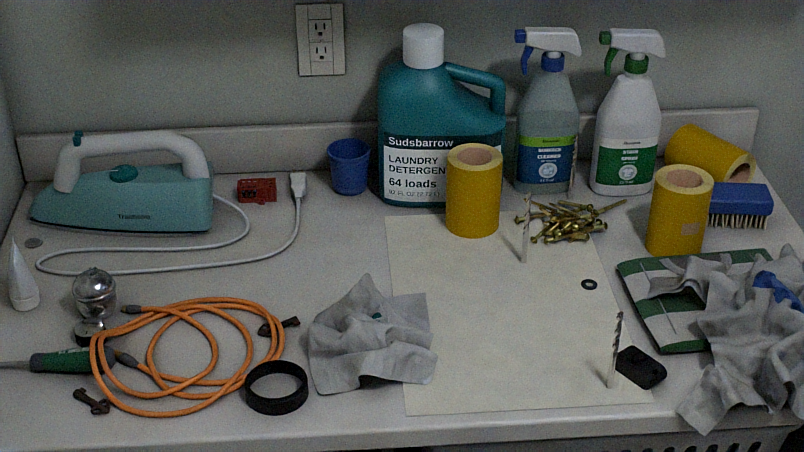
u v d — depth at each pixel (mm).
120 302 1403
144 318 1369
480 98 1571
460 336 1342
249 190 1597
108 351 1273
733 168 1562
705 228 1543
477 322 1365
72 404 1243
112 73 1578
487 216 1505
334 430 1208
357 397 1252
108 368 1252
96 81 1583
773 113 1703
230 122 1639
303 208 1590
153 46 1558
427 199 1576
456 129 1510
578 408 1235
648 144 1565
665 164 1694
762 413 1238
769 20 1608
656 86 1659
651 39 1486
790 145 1740
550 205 1533
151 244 1513
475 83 1521
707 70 1649
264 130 1632
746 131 1697
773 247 1503
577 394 1254
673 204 1423
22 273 1353
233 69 1589
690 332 1317
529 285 1430
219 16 1539
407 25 1569
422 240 1518
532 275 1448
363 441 1215
